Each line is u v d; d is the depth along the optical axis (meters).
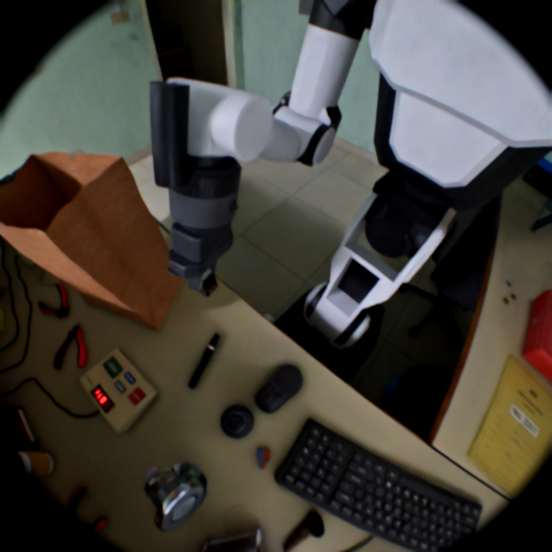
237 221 1.732
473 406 0.436
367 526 0.308
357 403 0.447
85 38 1.135
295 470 0.360
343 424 0.425
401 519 0.312
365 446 0.402
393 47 0.193
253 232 1.678
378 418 0.431
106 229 0.322
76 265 0.267
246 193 1.908
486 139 0.197
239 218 1.749
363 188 2.022
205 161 0.226
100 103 1.551
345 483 0.349
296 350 0.505
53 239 0.221
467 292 0.945
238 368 0.478
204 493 0.344
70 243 0.248
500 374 0.473
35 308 0.513
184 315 0.536
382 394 1.122
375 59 0.219
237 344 0.506
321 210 1.832
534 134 0.152
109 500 0.315
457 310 1.402
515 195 0.913
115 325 0.510
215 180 0.234
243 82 2.534
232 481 0.362
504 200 0.875
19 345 0.454
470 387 0.460
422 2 0.143
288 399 0.429
